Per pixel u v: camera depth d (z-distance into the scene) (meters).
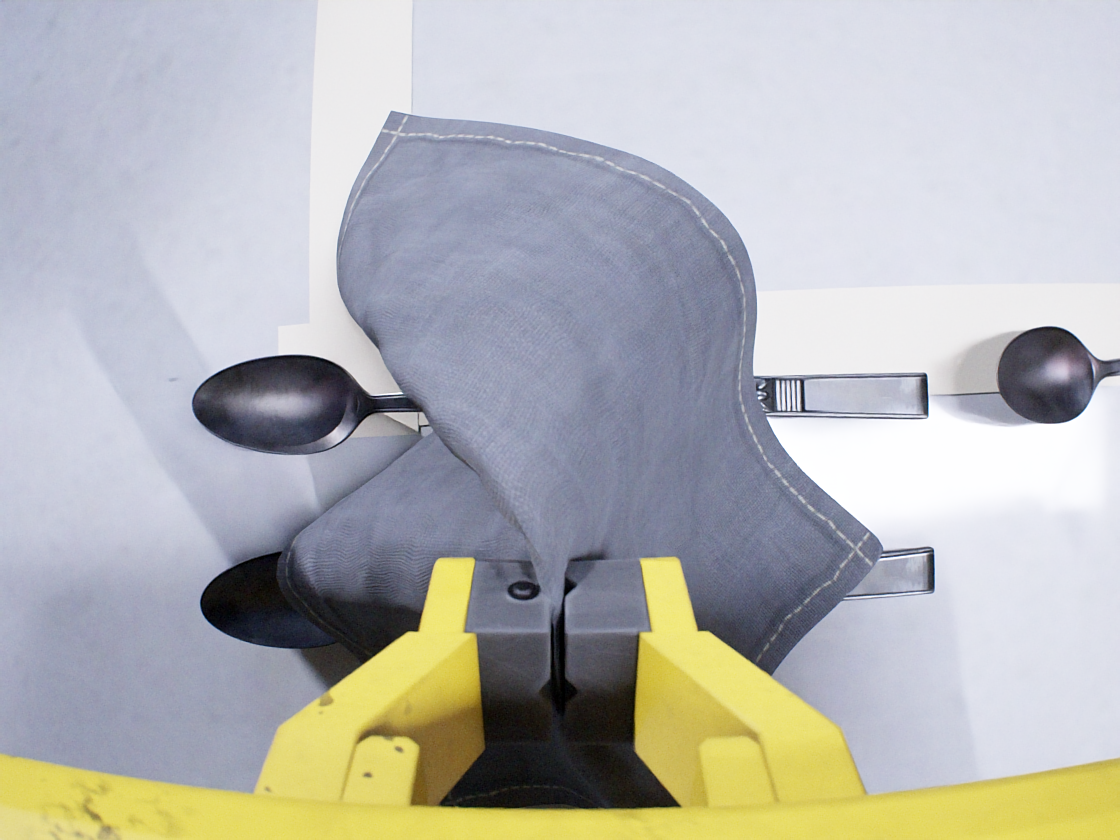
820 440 0.171
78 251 0.186
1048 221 0.169
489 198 0.142
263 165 0.183
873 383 0.166
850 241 0.172
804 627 0.161
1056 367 0.166
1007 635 0.166
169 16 0.188
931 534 0.168
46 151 0.189
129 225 0.185
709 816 0.051
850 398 0.166
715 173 0.175
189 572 0.180
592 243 0.129
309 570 0.146
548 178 0.144
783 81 0.175
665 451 0.132
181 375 0.182
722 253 0.139
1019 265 0.169
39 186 0.188
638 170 0.144
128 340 0.184
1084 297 0.168
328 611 0.150
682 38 0.177
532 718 0.089
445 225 0.138
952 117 0.172
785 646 0.160
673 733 0.081
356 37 0.183
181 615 0.180
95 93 0.188
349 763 0.064
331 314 0.180
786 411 0.165
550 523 0.093
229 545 0.180
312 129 0.182
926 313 0.170
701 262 0.136
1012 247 0.170
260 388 0.173
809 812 0.051
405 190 0.160
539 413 0.103
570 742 0.091
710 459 0.154
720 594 0.154
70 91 0.189
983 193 0.171
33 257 0.187
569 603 0.089
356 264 0.153
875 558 0.164
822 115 0.174
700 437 0.148
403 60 0.181
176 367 0.182
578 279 0.122
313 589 0.147
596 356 0.115
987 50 0.172
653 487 0.133
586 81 0.178
